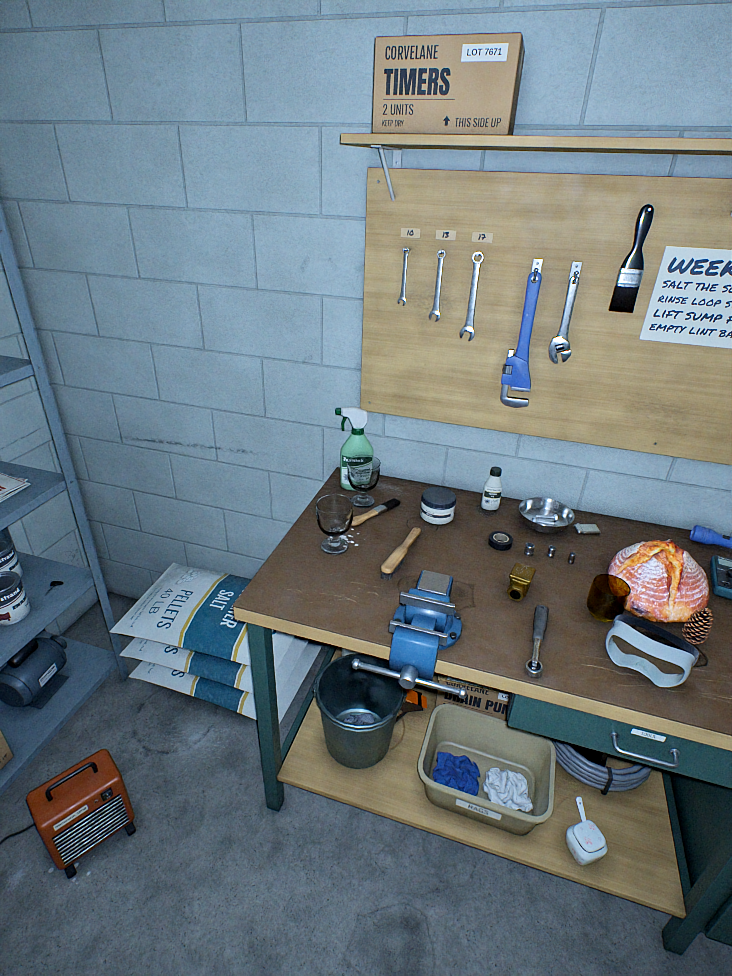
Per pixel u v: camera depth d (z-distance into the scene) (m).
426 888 1.515
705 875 1.266
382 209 1.359
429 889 1.513
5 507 1.497
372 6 1.187
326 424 1.731
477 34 1.006
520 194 1.254
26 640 1.601
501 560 1.384
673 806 1.572
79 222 1.656
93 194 1.598
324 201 1.411
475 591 1.279
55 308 1.838
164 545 2.247
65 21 1.394
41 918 1.431
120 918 1.436
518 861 1.430
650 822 1.511
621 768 1.647
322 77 1.280
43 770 1.777
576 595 1.277
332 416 1.710
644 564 1.228
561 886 1.528
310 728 1.736
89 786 1.491
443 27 1.167
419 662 0.990
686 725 0.991
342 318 1.547
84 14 1.372
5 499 1.530
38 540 2.082
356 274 1.475
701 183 1.145
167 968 1.349
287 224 1.468
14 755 1.693
